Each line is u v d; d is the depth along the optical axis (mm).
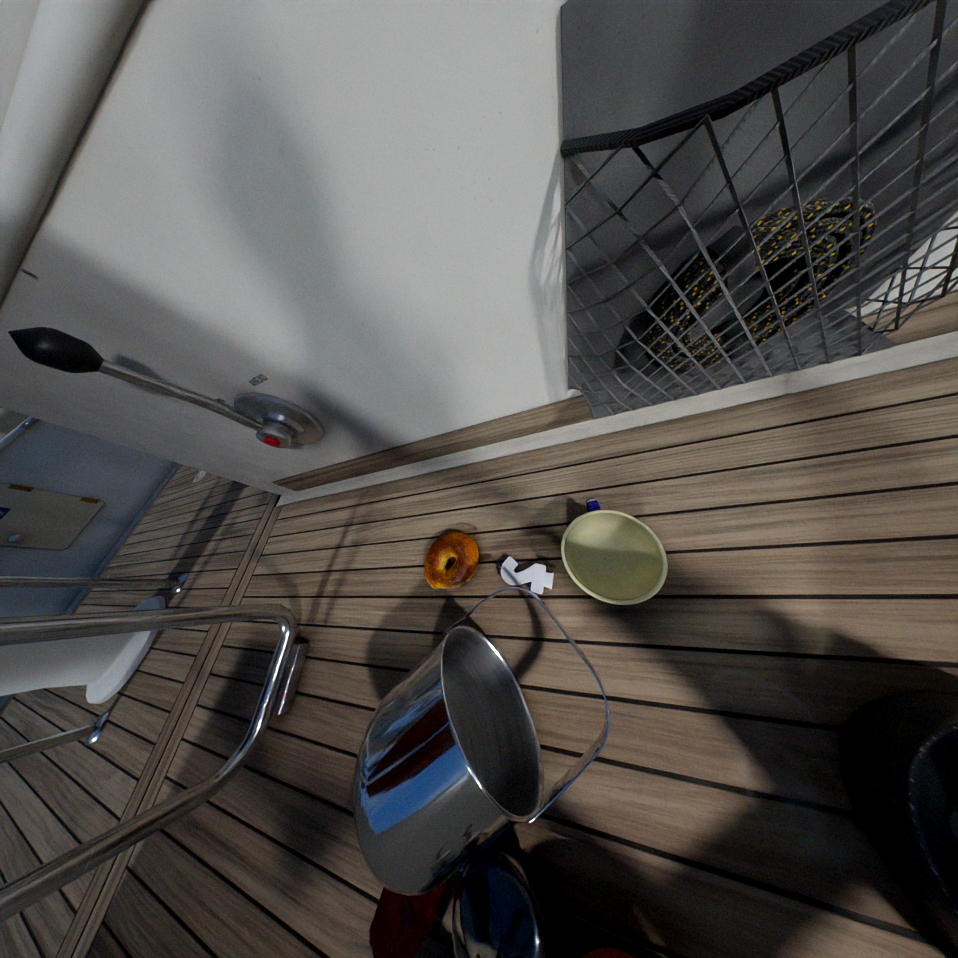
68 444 1045
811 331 234
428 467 517
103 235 183
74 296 220
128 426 392
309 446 453
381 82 129
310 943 252
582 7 112
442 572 364
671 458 327
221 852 326
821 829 173
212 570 666
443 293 222
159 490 1212
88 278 208
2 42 119
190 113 137
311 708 368
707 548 270
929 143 147
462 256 197
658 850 196
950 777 143
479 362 290
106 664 583
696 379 258
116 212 172
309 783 322
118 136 143
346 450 468
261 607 379
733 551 260
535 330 255
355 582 446
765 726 202
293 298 224
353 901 253
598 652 266
